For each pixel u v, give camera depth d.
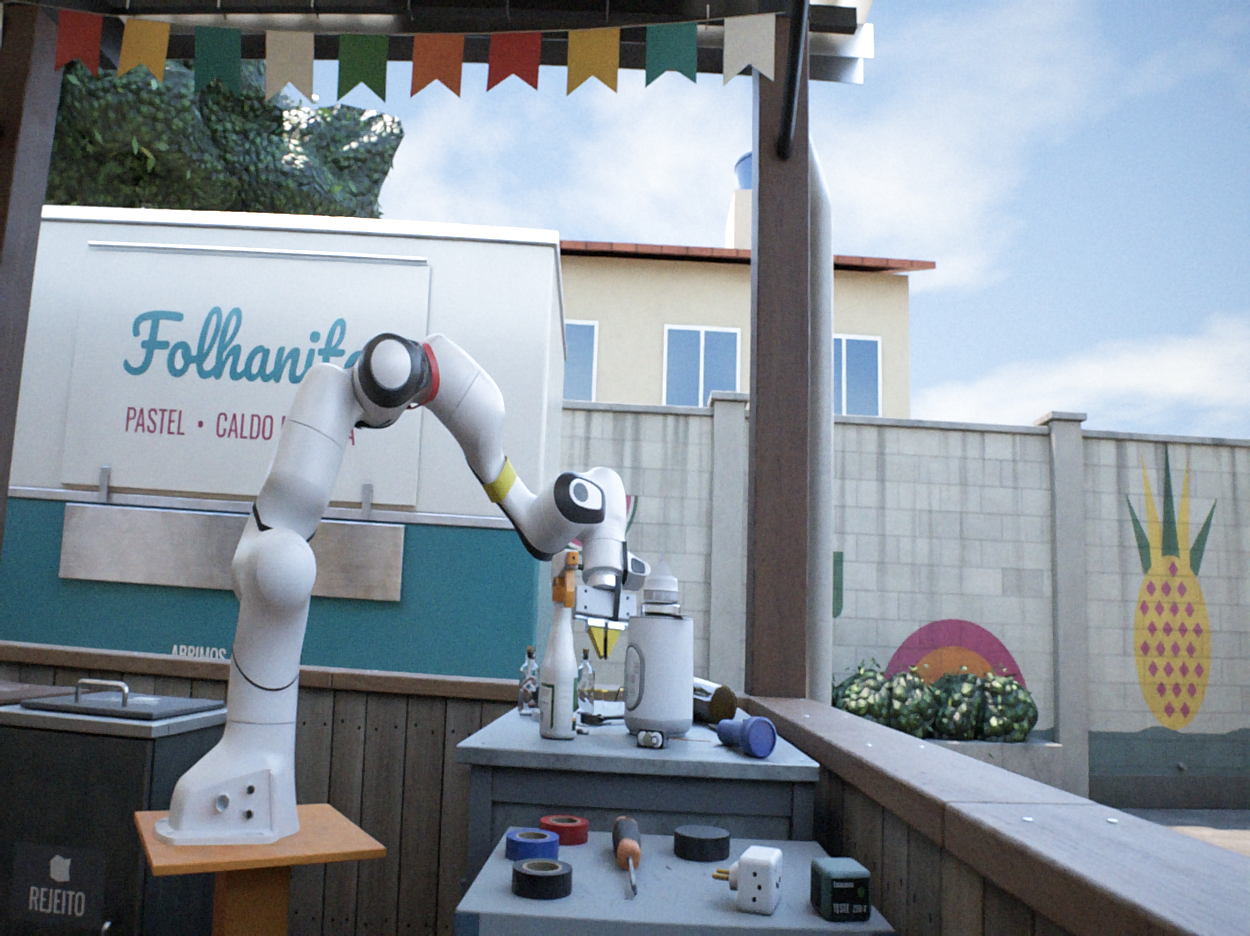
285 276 4.307
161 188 9.426
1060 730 7.289
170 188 9.487
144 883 1.574
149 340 4.233
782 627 2.066
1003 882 0.611
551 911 0.773
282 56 2.244
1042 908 0.549
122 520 4.118
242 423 4.209
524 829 0.988
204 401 4.212
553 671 1.249
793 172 2.202
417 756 2.043
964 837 0.689
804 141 2.212
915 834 0.864
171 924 1.666
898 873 0.913
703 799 1.133
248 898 1.266
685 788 1.135
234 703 1.301
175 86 8.634
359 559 4.157
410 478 4.221
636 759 1.124
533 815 1.141
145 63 2.227
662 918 0.770
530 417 4.312
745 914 0.791
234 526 4.144
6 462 2.240
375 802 2.031
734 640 7.397
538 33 2.230
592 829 1.139
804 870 0.954
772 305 2.160
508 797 1.134
